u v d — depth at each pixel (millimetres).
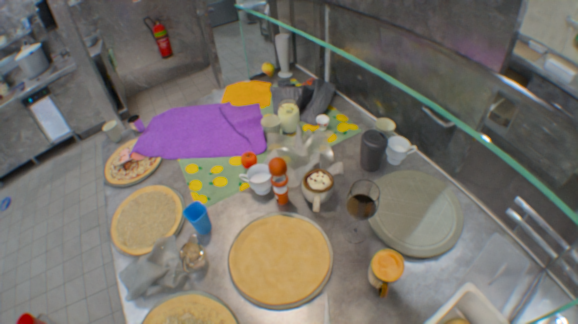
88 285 1601
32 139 2371
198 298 666
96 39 2557
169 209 873
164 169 1030
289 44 1313
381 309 616
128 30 2850
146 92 3402
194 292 681
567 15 1369
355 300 642
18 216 2078
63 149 2757
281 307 640
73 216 2044
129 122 1144
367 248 739
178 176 997
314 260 722
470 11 671
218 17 4886
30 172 2539
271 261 732
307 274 698
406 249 708
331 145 1037
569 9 1326
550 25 1559
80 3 2326
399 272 590
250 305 658
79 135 2911
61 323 1386
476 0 631
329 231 790
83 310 1468
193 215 803
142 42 3042
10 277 1605
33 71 2205
